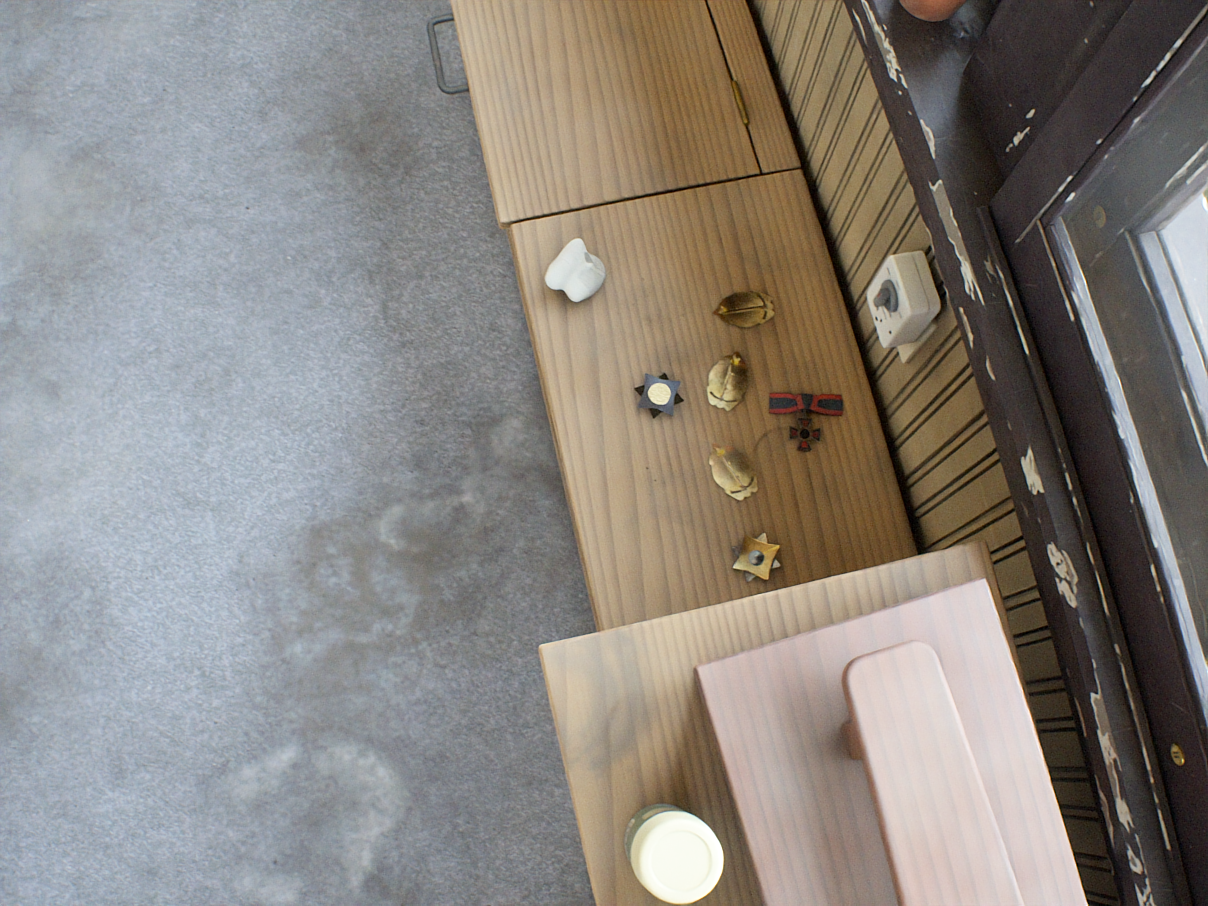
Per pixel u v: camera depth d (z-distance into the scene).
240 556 1.731
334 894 1.608
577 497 1.285
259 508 1.750
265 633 1.702
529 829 1.639
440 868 1.622
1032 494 0.840
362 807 1.641
